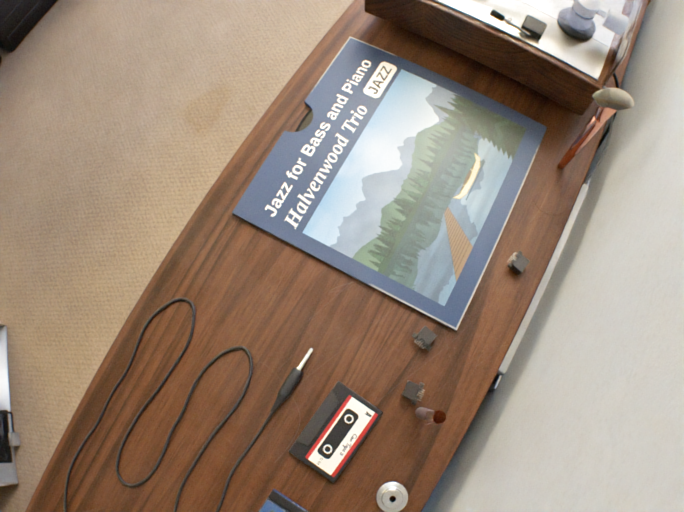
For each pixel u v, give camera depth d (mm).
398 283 599
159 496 536
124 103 1486
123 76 1515
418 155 642
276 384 574
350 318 595
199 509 534
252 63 1522
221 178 639
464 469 609
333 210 621
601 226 588
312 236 613
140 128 1461
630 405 301
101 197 1401
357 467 551
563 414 407
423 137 649
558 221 630
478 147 647
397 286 598
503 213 624
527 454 435
